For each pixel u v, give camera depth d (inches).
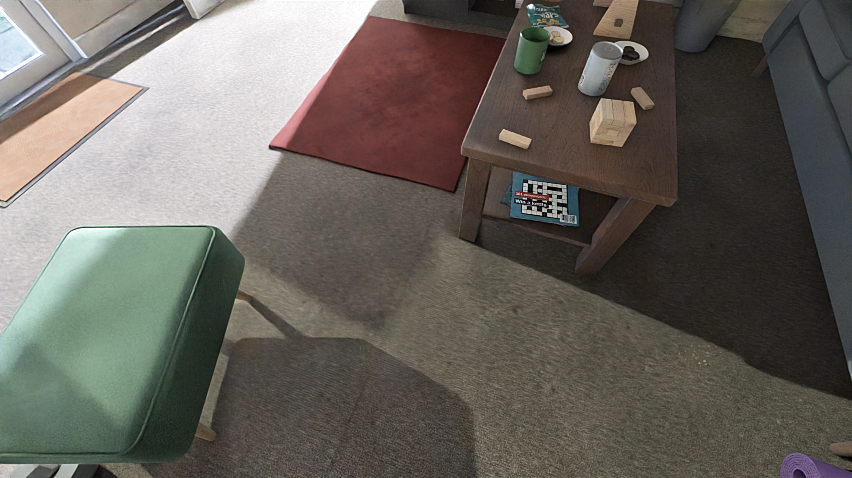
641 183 32.37
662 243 49.27
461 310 44.11
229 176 55.81
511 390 39.21
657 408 38.25
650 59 42.70
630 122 32.47
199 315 31.13
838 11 50.38
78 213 52.01
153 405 26.27
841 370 40.33
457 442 36.57
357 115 63.07
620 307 44.32
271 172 56.26
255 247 48.94
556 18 47.14
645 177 32.76
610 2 48.79
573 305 44.46
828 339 42.20
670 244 49.19
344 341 42.07
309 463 35.60
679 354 41.25
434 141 59.59
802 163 48.11
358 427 37.29
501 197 46.56
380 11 82.86
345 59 72.16
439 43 75.26
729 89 67.40
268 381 39.71
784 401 38.62
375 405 38.41
